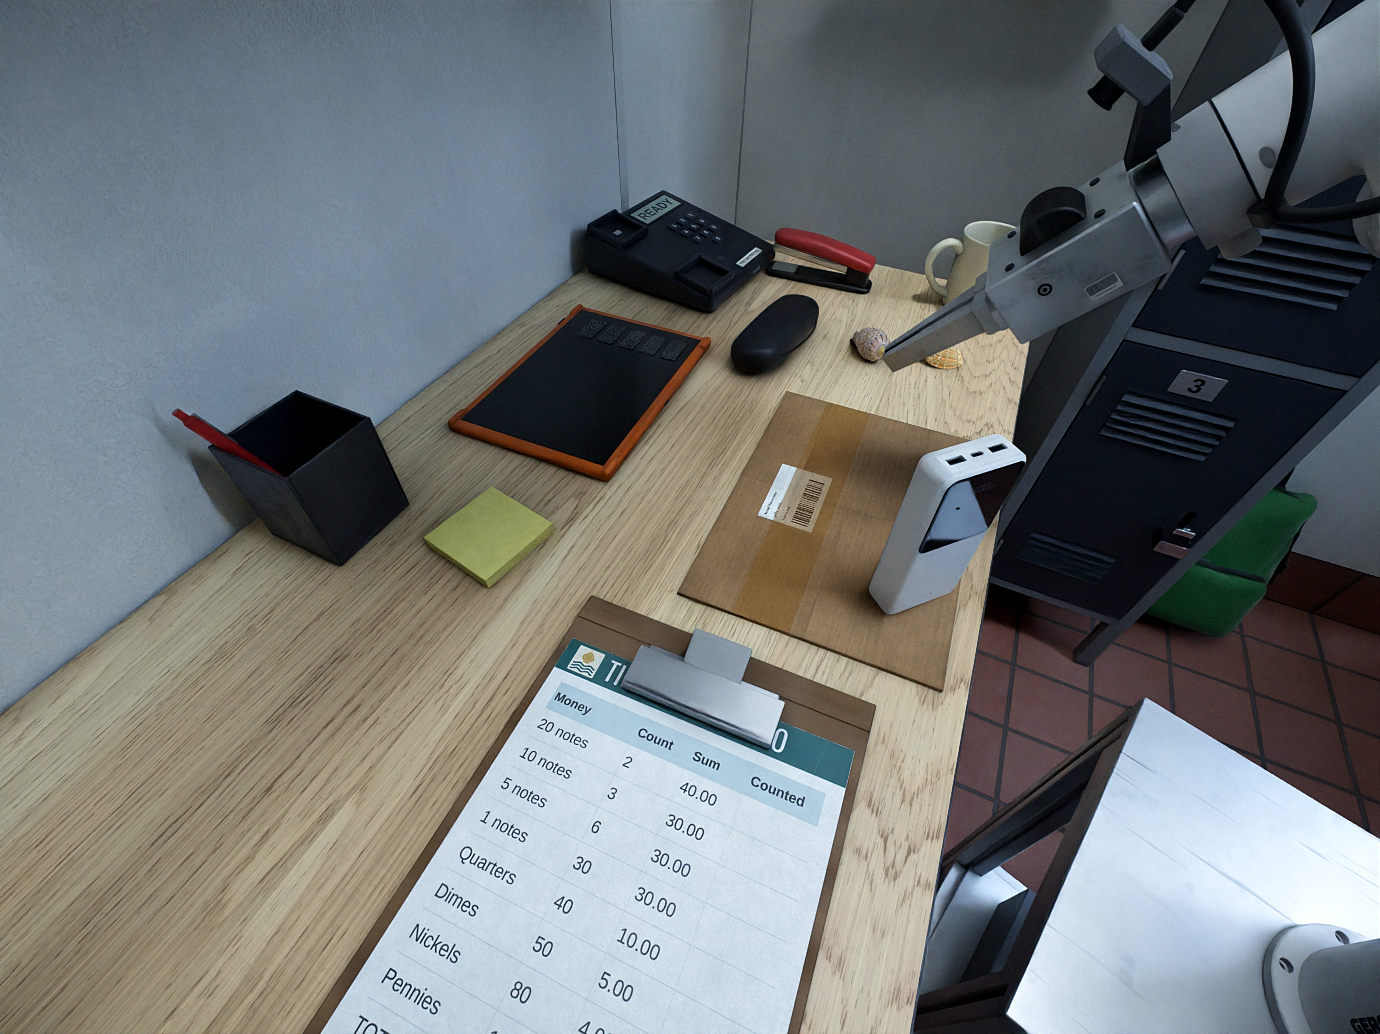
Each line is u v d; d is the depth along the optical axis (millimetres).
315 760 398
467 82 594
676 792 387
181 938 333
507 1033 307
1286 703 1247
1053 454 1003
